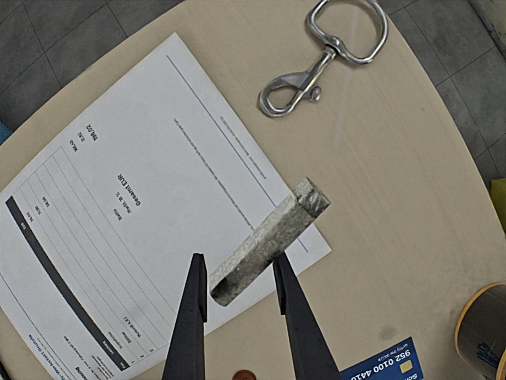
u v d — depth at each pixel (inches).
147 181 11.83
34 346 12.30
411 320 12.02
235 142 11.71
